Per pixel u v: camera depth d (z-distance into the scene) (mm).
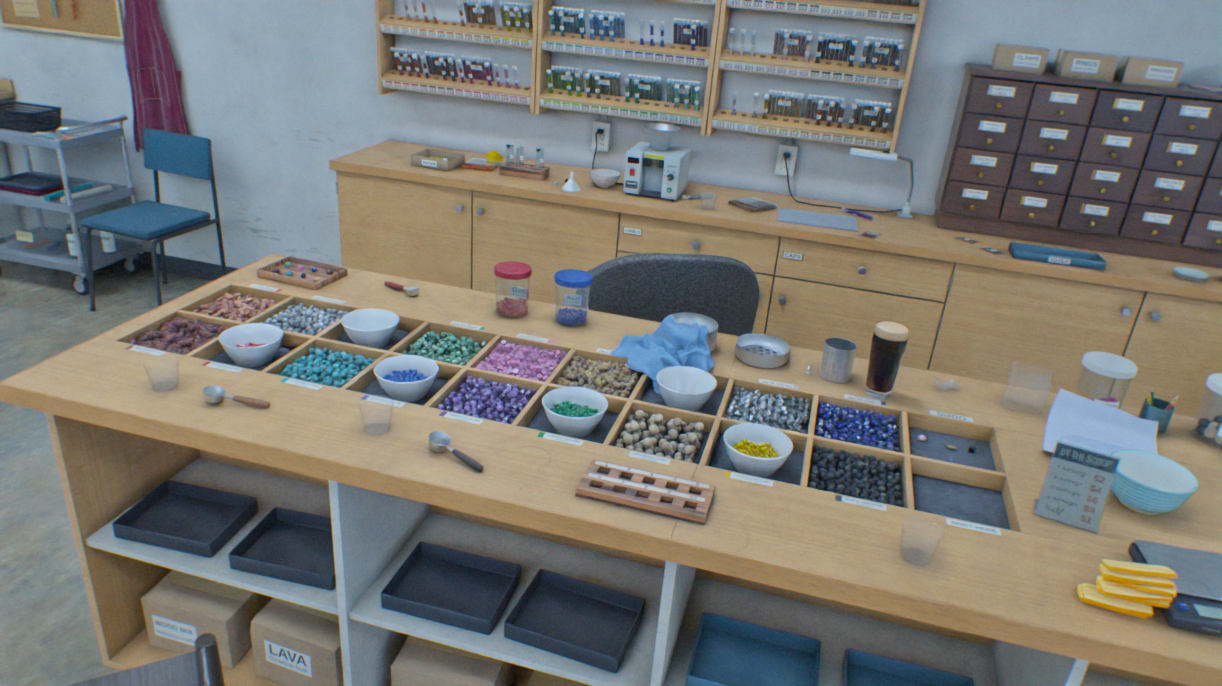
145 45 4173
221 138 4310
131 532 1960
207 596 2125
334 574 1866
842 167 3543
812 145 3542
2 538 2665
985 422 1904
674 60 3424
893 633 1879
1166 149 2996
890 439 1835
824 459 1736
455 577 1936
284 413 1721
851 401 1954
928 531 1515
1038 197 3170
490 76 3680
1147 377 3066
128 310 4254
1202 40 3039
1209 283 2948
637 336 2117
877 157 3201
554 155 3865
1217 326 2938
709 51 3406
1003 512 1654
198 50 4153
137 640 2175
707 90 3426
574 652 1731
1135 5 3053
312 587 1878
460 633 1785
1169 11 3033
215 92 4217
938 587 1378
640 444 1736
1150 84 2981
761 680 1724
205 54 4151
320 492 2195
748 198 3470
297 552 1974
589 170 3789
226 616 2068
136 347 1934
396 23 3671
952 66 3288
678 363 2042
